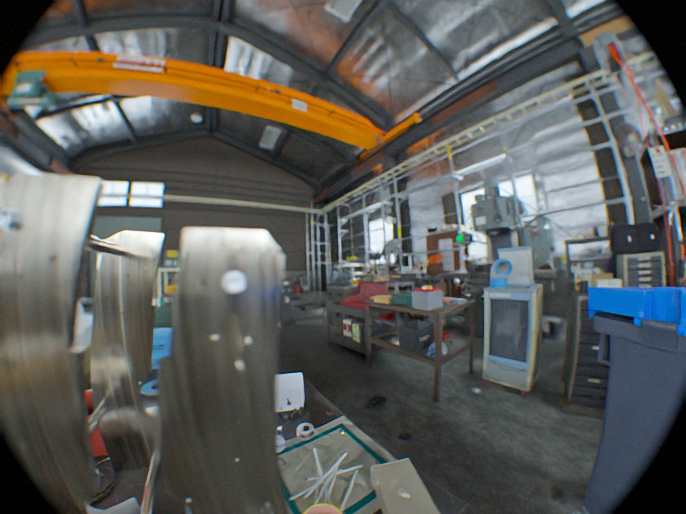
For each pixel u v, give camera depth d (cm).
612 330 37.3
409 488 34.0
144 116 605.6
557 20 203.4
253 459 22.8
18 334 10.3
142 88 324.1
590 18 160.9
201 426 20.2
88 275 590.7
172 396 19.1
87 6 176.7
